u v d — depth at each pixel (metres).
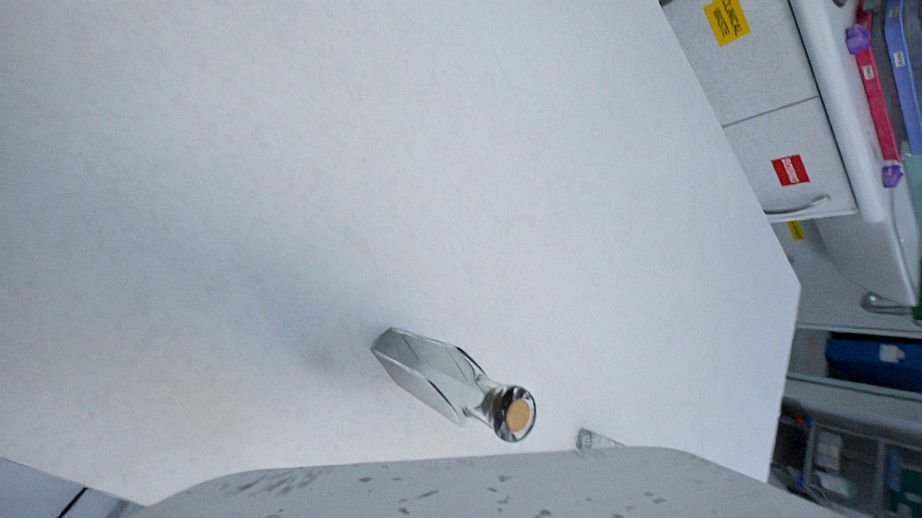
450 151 0.330
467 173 0.339
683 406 0.531
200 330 0.222
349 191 0.277
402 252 0.298
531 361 0.371
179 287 0.217
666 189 0.537
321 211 0.265
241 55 0.242
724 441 0.597
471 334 0.332
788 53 0.652
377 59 0.295
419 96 0.315
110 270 0.201
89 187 0.198
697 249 0.581
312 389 0.255
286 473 0.057
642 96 0.515
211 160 0.229
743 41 0.673
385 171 0.294
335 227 0.270
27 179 0.186
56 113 0.193
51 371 0.187
